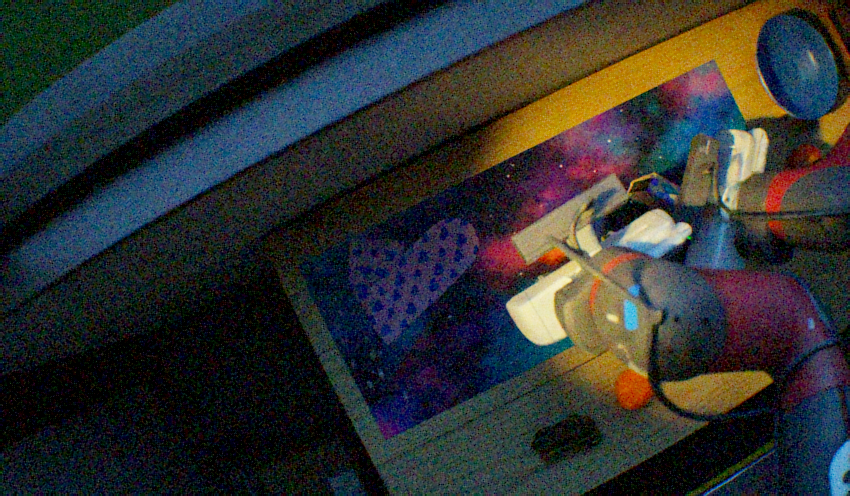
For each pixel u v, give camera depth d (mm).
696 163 784
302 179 738
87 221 539
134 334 1447
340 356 987
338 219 987
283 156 591
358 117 590
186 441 1717
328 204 1035
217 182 539
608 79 987
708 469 1486
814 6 987
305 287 987
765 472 982
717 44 987
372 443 987
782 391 527
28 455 1009
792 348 511
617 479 1486
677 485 1486
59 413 1188
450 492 987
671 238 679
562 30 631
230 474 1510
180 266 881
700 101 985
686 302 497
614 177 691
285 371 1807
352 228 987
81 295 699
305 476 1543
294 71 539
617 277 560
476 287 985
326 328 987
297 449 1613
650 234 691
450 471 987
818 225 635
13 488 898
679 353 498
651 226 707
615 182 691
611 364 987
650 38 939
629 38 856
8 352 761
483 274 985
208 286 1291
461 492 987
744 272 537
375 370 985
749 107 987
